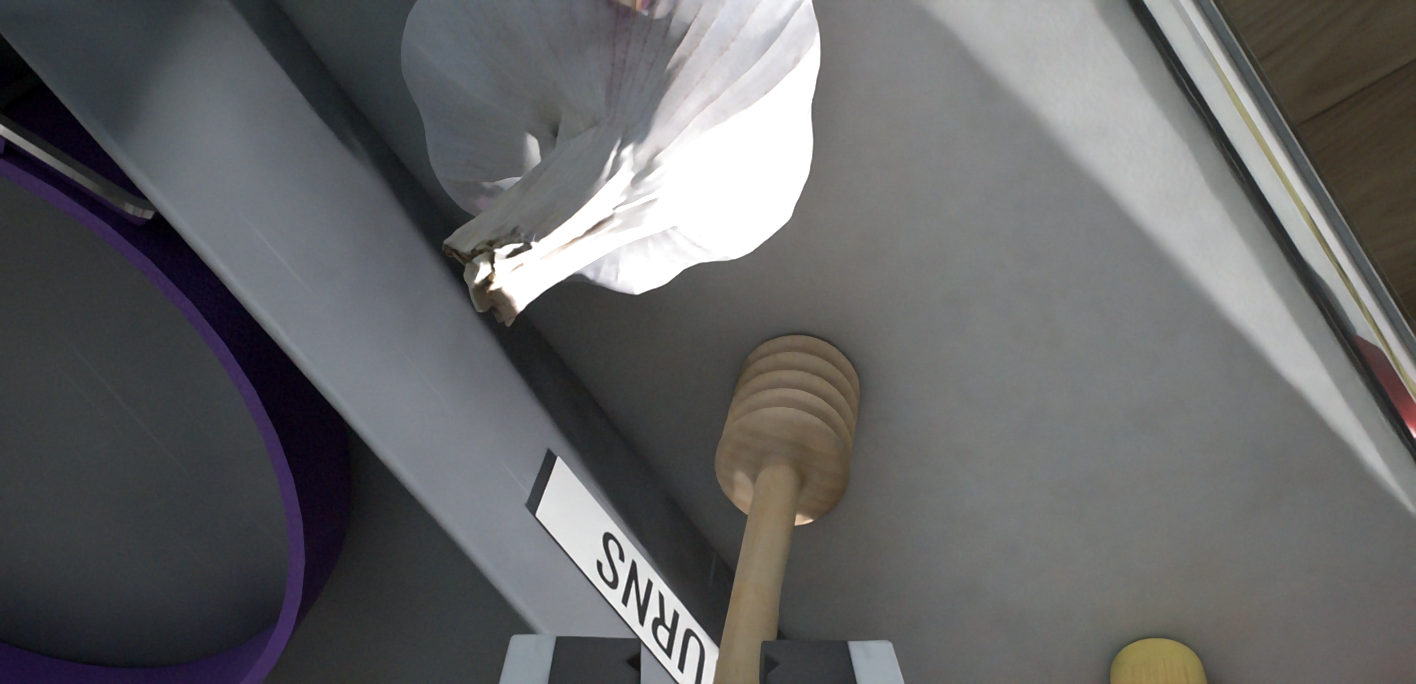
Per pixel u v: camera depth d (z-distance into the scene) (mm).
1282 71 967
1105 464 223
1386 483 216
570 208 147
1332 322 206
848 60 198
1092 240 205
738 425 201
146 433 251
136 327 240
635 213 157
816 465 201
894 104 200
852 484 234
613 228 156
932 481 231
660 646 204
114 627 278
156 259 208
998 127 199
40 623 281
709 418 232
